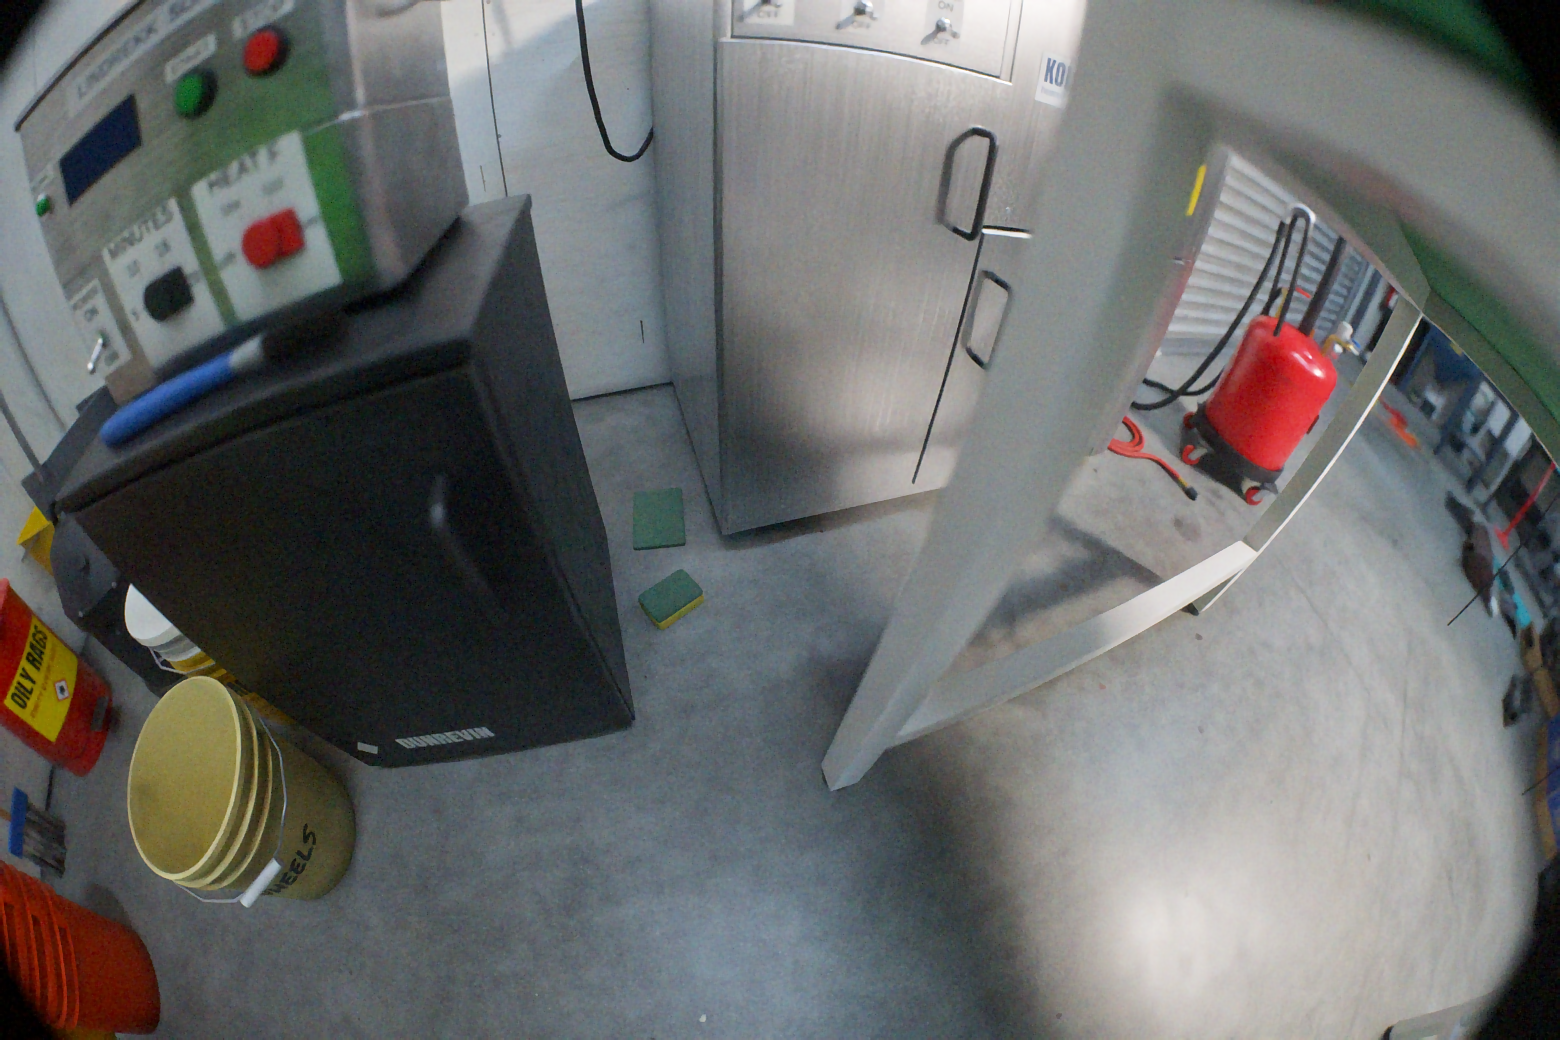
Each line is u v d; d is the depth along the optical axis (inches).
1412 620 29.93
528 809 23.45
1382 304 91.44
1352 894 13.85
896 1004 17.19
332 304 9.76
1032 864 21.78
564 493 20.39
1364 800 18.64
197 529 9.17
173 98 3.66
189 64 3.37
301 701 16.20
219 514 9.29
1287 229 29.03
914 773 25.91
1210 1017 12.53
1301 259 27.17
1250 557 26.05
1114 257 5.02
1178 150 3.95
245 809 12.57
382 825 21.18
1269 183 45.98
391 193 9.24
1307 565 36.57
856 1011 17.06
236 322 8.56
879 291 23.40
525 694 20.60
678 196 26.22
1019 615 33.28
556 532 16.90
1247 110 2.52
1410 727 21.24
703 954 19.08
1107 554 37.32
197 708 15.58
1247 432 39.09
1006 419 7.89
